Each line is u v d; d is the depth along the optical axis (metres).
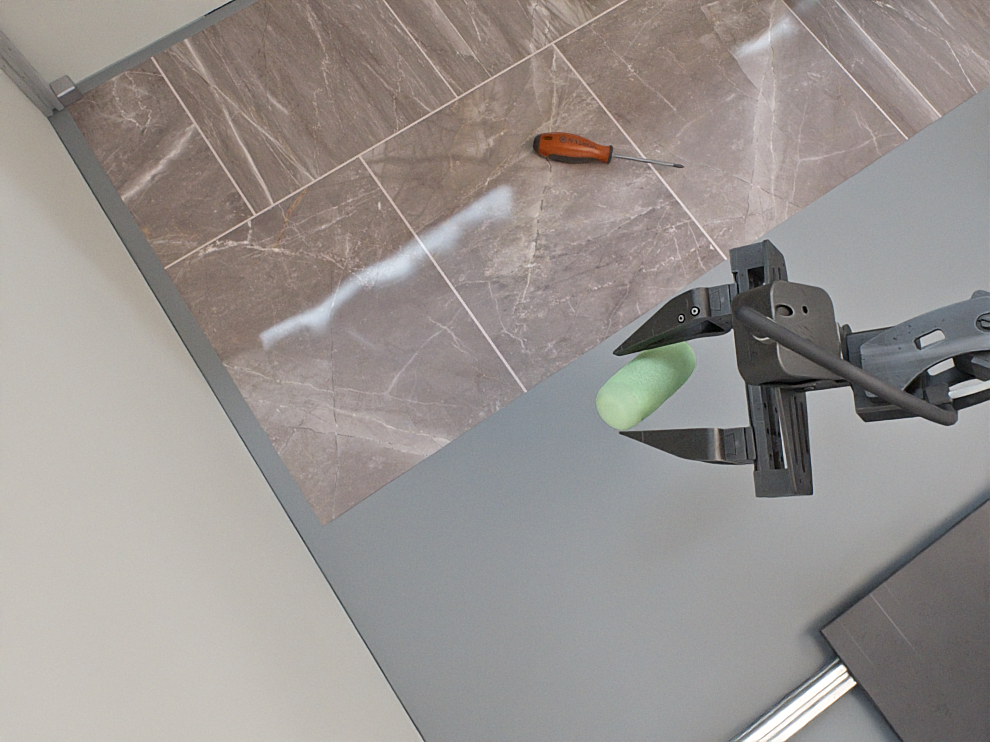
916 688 0.632
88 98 0.790
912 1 0.834
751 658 0.662
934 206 0.773
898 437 0.713
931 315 0.413
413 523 0.686
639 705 0.651
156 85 0.795
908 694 0.631
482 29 0.817
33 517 0.258
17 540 0.239
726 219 0.765
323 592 0.629
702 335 0.522
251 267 0.745
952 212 0.772
